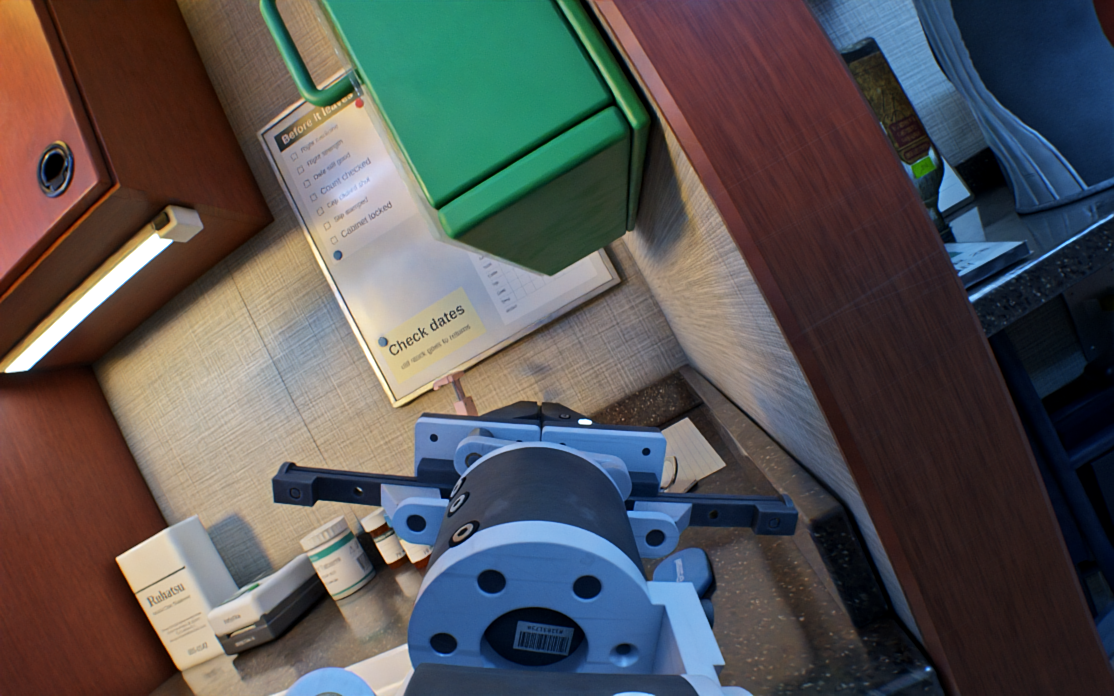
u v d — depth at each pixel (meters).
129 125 0.593
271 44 0.816
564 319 0.784
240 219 0.769
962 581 0.169
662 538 0.163
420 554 0.686
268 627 0.680
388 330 0.811
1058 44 0.342
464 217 0.202
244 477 0.883
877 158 0.163
